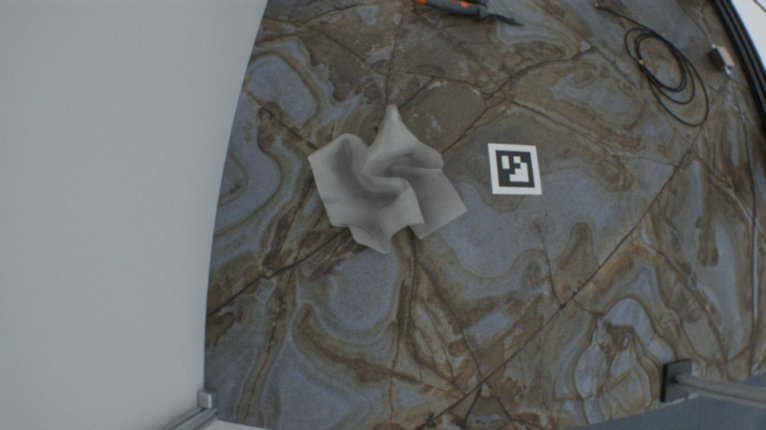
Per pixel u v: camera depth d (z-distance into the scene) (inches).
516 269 15.94
